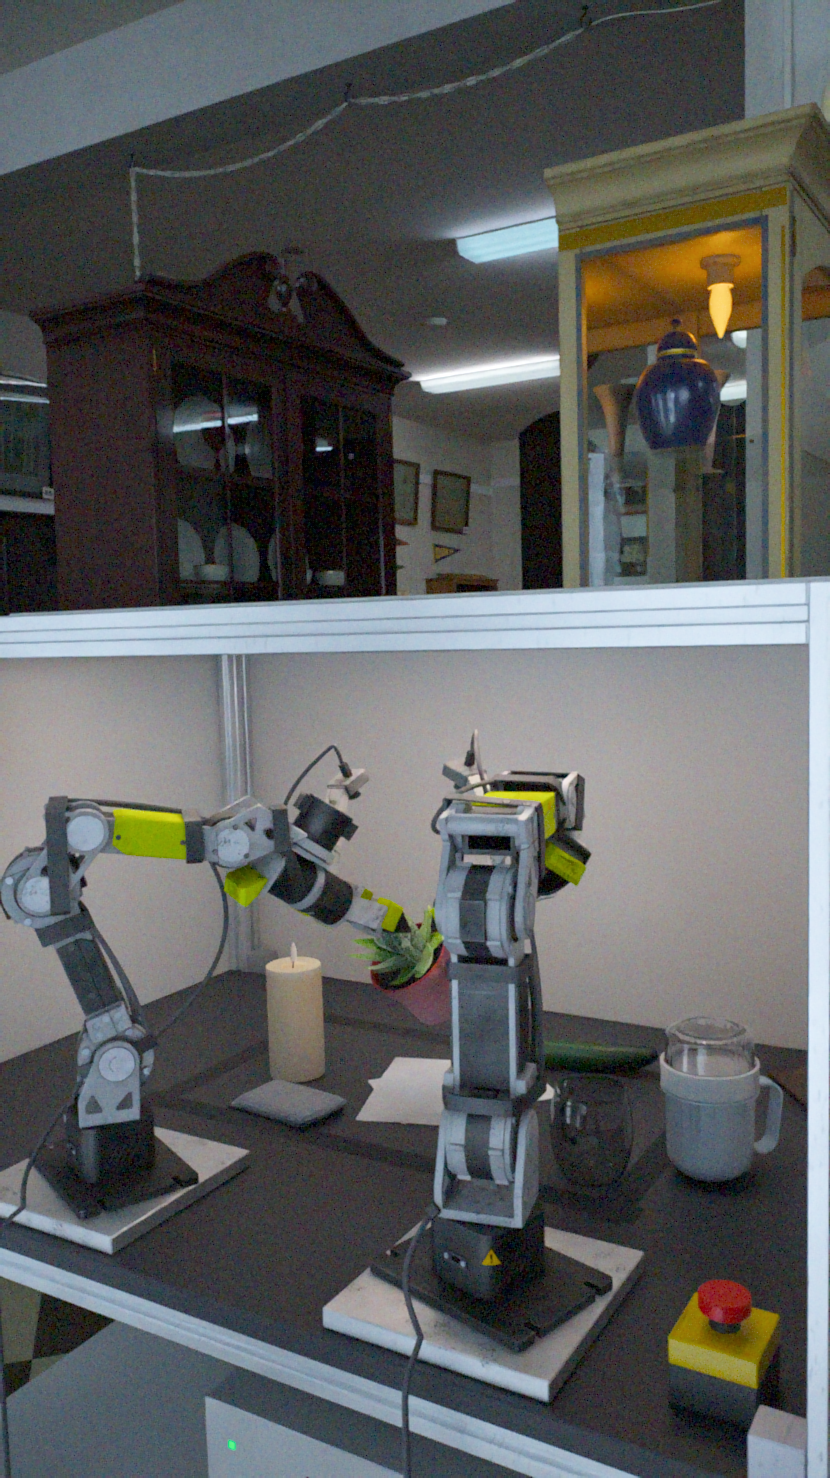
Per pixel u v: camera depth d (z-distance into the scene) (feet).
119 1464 4.927
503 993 3.273
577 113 14.861
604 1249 3.501
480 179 16.948
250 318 9.369
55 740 5.596
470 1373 3.004
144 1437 5.090
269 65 10.384
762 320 5.493
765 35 8.279
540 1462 2.918
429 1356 3.065
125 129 11.315
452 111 14.709
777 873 5.234
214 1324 3.396
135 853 3.953
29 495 23.487
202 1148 4.268
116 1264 3.600
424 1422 3.085
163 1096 4.911
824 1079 2.439
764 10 8.268
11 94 12.069
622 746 5.553
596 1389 2.949
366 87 10.510
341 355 10.488
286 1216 3.870
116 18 11.073
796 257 5.517
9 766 5.364
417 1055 5.312
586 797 5.670
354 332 10.802
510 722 5.842
